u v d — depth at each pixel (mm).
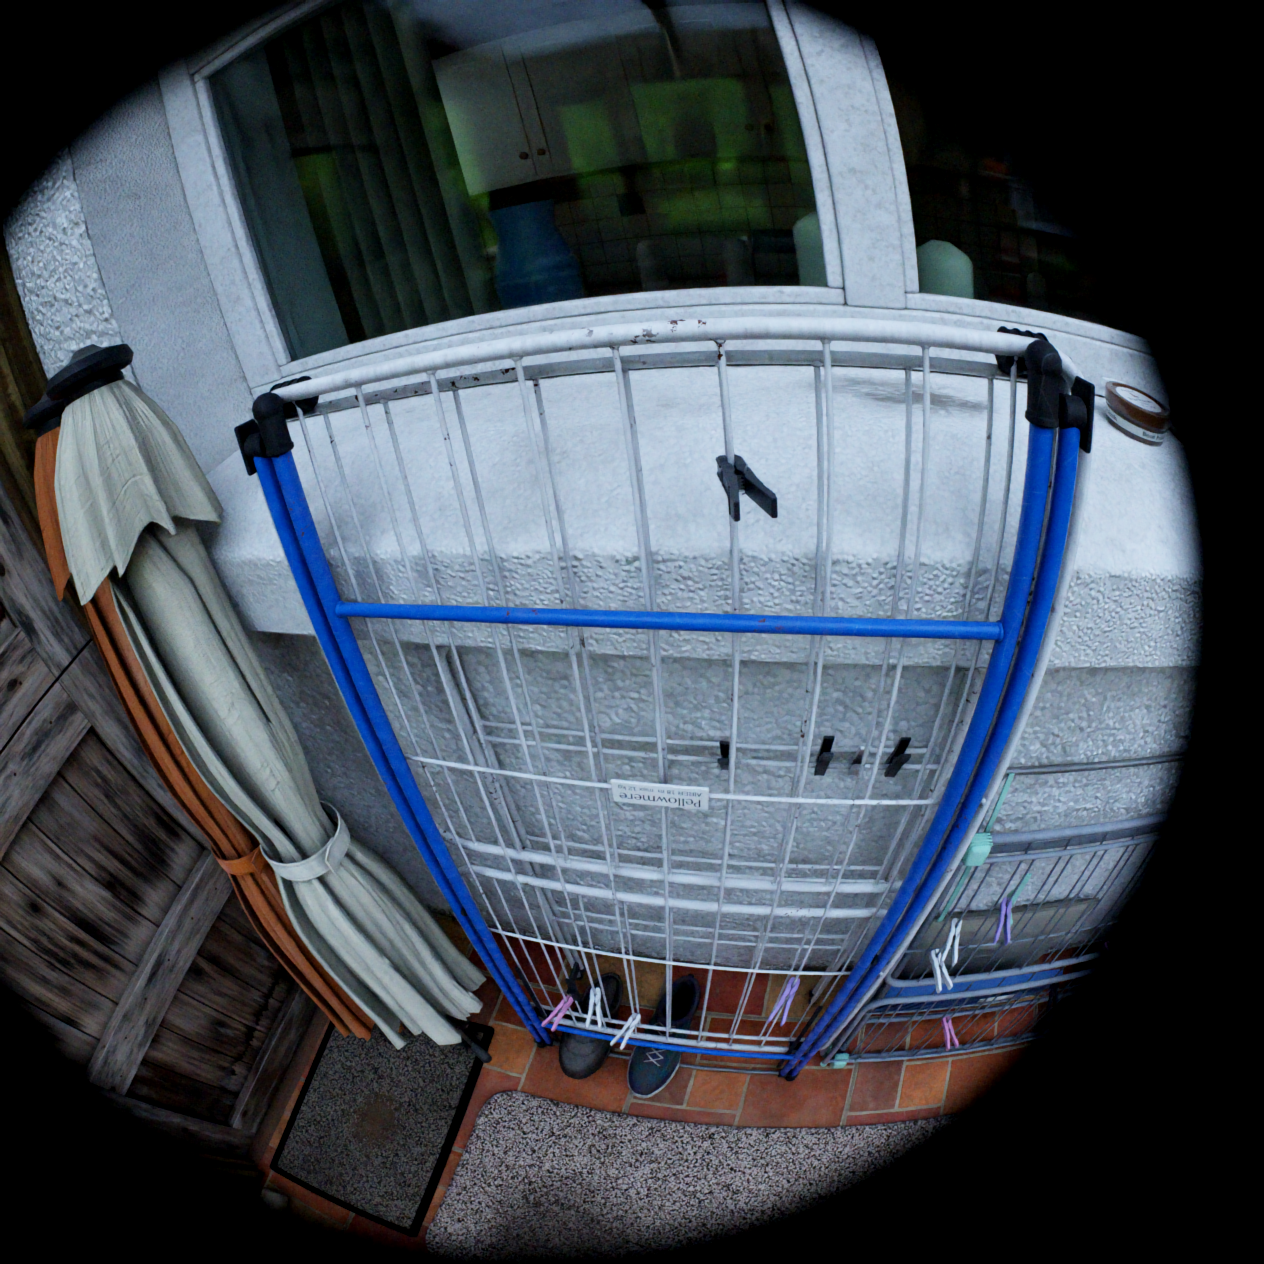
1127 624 276
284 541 430
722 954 1029
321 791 1027
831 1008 585
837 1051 811
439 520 459
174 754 673
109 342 491
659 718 433
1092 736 427
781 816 660
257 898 791
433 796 879
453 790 598
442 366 337
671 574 396
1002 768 344
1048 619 280
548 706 644
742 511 377
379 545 471
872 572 343
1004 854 592
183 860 875
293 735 631
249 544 534
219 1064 830
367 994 807
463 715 639
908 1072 720
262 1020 981
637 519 354
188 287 555
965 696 333
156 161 442
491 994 1126
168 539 482
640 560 369
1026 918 632
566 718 649
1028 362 203
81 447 393
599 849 770
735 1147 717
